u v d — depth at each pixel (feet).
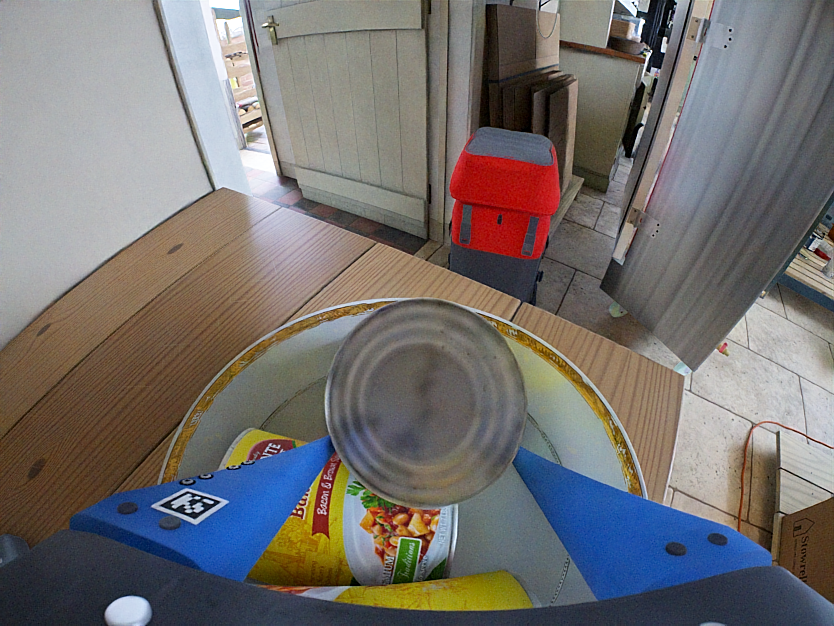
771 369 3.629
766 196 1.998
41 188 0.946
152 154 1.332
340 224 5.935
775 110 1.652
